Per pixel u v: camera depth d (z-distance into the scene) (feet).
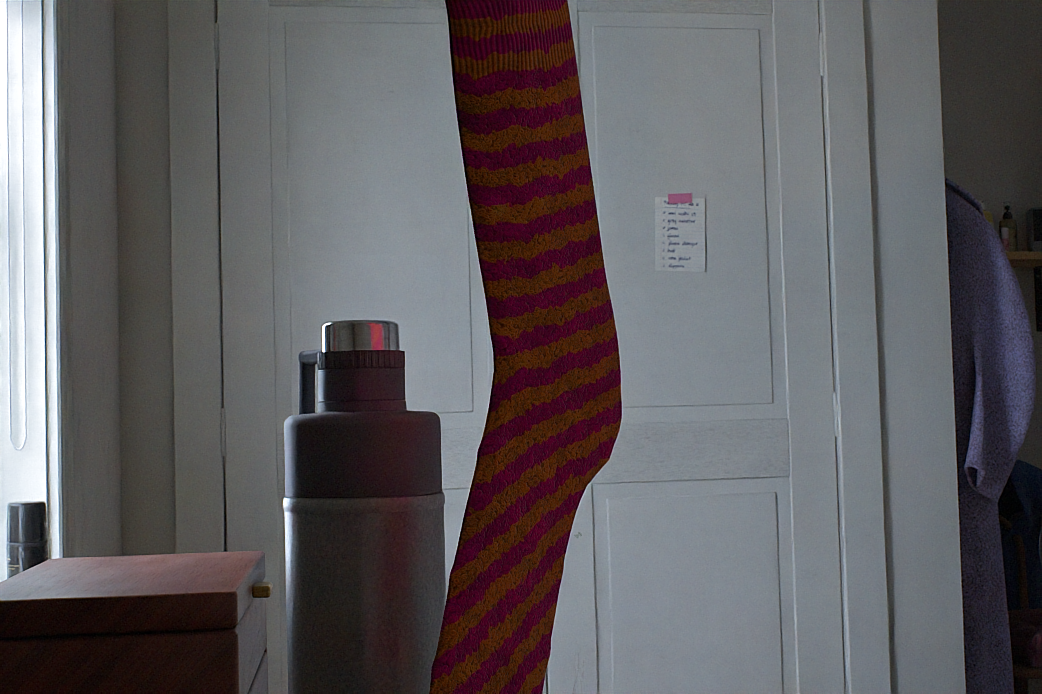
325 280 8.564
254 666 2.916
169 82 8.415
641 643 8.754
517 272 1.820
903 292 9.132
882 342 9.092
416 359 8.626
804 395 8.997
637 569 8.775
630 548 8.775
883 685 8.919
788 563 8.944
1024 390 9.391
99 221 7.643
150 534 8.312
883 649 8.931
